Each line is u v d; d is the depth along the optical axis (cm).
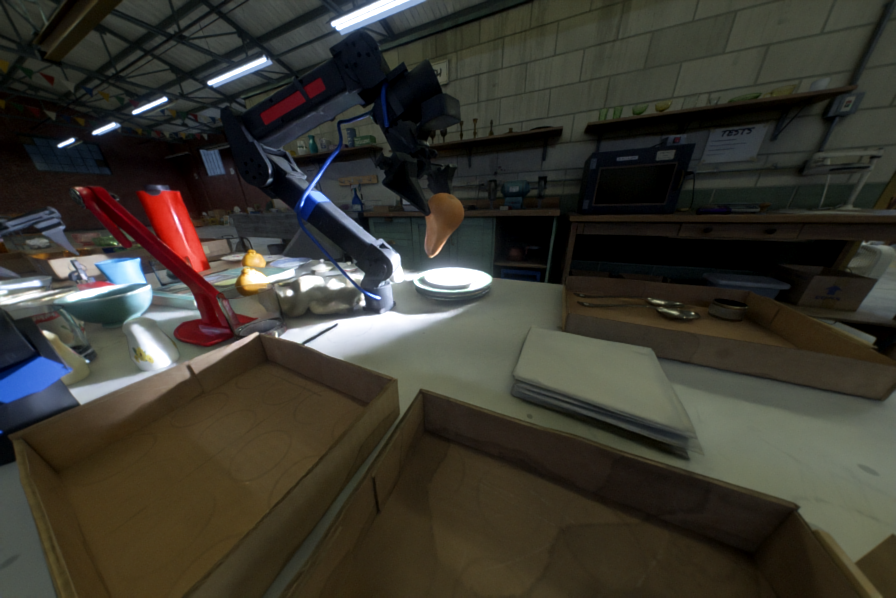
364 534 15.8
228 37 736.9
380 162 32.7
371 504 16.1
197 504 17.9
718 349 30.2
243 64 498.5
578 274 208.4
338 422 24.4
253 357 32.9
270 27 692.0
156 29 545.1
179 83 873.4
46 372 22.8
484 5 580.3
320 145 272.6
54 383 23.6
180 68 885.4
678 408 22.5
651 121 164.3
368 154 271.6
